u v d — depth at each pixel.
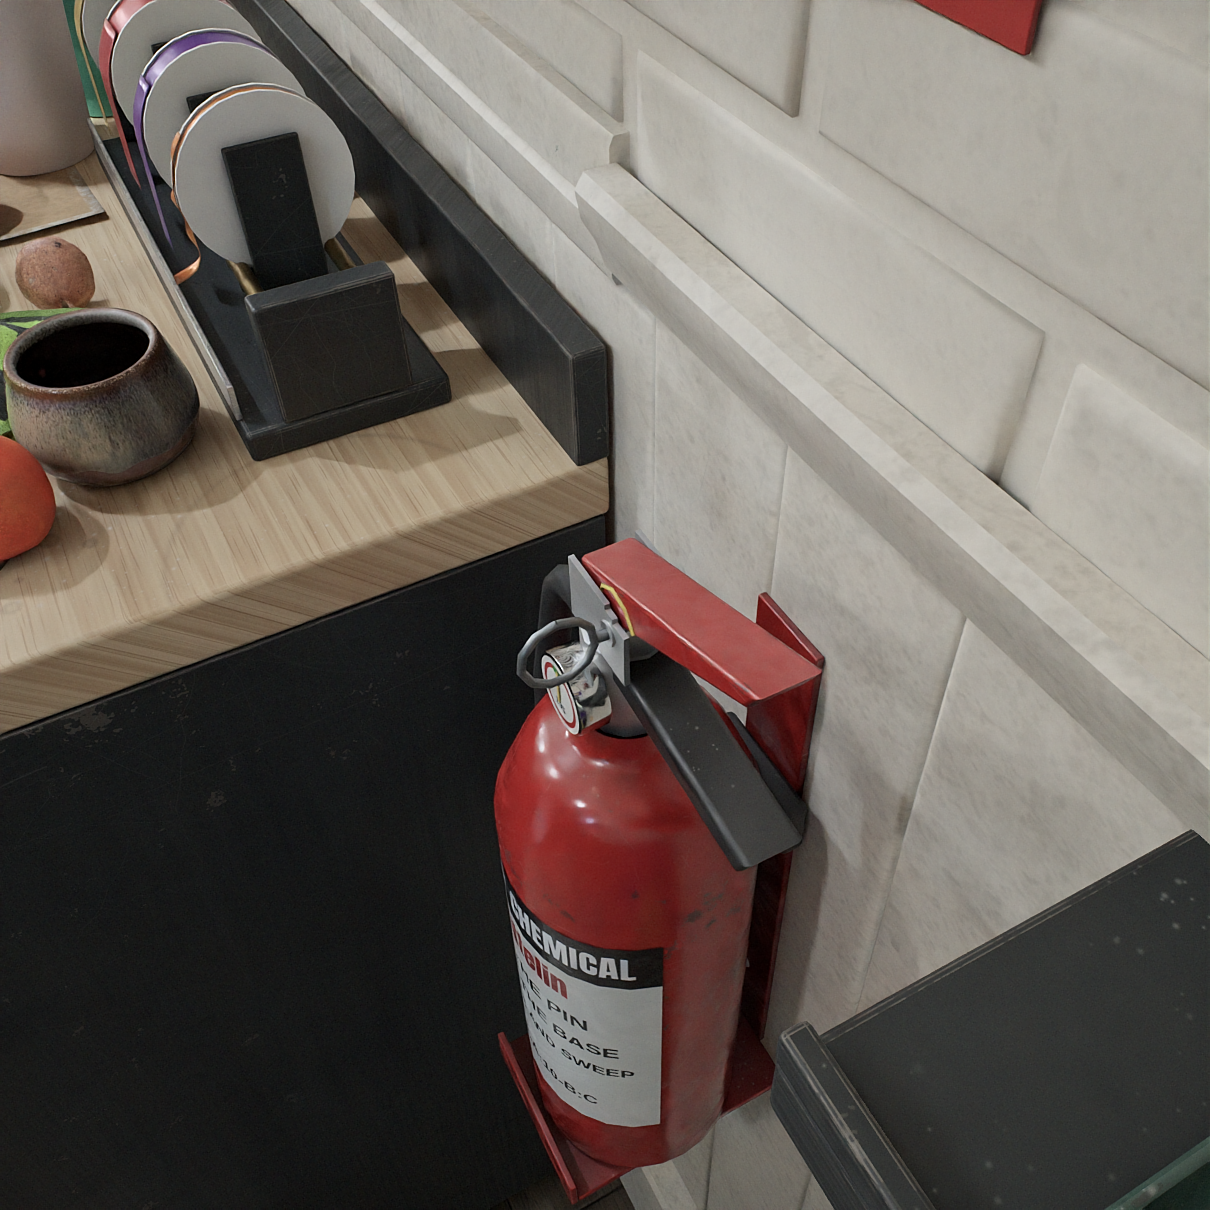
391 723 0.589
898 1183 0.215
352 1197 0.929
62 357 0.541
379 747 0.597
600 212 0.425
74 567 0.497
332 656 0.539
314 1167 0.864
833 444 0.340
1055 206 0.260
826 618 0.417
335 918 0.675
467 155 0.585
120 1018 0.637
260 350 0.515
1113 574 0.283
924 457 0.317
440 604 0.551
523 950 0.493
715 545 0.481
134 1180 0.753
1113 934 0.261
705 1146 0.888
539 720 0.438
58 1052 0.630
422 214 0.612
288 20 0.754
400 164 0.617
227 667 0.513
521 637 0.595
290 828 0.604
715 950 0.467
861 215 0.326
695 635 0.320
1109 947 0.259
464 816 0.672
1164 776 0.275
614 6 0.411
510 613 0.579
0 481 0.472
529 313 0.520
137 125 0.553
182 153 0.504
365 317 0.521
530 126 0.491
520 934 0.485
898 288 0.320
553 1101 0.591
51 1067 0.636
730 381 0.402
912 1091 0.238
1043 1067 0.241
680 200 0.411
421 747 0.613
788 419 0.360
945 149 0.284
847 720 0.431
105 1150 0.714
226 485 0.533
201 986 0.654
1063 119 0.250
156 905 0.592
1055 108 0.251
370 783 0.612
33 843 0.525
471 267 0.571
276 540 0.507
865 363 0.344
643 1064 0.515
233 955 0.650
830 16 0.312
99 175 0.742
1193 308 0.237
